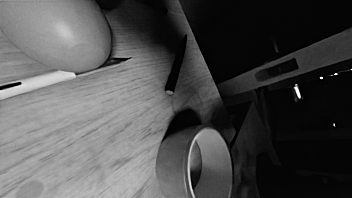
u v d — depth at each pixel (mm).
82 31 72
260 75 274
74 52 74
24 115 85
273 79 261
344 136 2683
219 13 1019
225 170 155
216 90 281
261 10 906
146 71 164
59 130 94
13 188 74
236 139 364
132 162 122
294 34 839
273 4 856
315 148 3000
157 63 181
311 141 3006
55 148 90
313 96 3756
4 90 76
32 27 62
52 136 91
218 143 164
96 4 84
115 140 117
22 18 60
